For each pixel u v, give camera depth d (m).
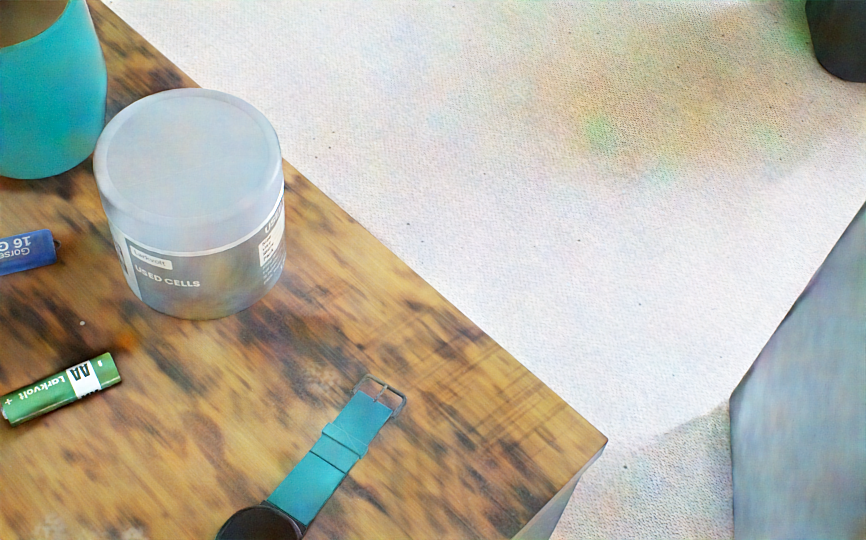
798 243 1.292
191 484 0.443
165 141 0.452
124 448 0.450
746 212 1.313
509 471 0.459
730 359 1.189
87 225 0.514
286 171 0.543
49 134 0.493
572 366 1.166
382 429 0.465
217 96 0.468
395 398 0.474
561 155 1.342
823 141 1.394
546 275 1.233
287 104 1.352
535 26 1.474
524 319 1.196
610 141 1.362
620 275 1.242
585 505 1.074
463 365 0.487
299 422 0.464
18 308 0.484
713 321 1.216
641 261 1.257
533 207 1.290
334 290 0.504
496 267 1.234
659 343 1.193
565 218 1.284
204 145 0.452
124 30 0.591
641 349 1.186
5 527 0.426
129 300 0.492
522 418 0.474
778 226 1.305
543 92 1.402
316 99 1.361
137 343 0.479
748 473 1.038
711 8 1.526
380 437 0.463
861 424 0.793
